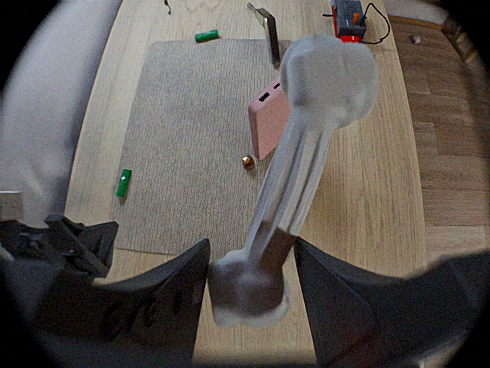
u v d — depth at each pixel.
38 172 0.364
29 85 0.327
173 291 0.082
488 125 1.160
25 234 0.197
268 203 0.124
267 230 0.126
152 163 0.410
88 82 0.474
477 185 1.091
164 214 0.387
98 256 0.262
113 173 0.414
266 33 0.396
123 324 0.051
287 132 0.126
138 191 0.400
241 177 0.393
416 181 0.374
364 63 0.110
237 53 0.451
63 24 0.374
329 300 0.085
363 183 0.380
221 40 0.462
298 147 0.120
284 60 0.125
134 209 0.393
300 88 0.116
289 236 0.125
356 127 0.402
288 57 0.124
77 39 0.422
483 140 1.142
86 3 0.423
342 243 0.361
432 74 1.254
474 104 1.195
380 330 0.052
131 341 0.054
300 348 0.330
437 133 1.170
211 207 0.385
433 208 1.085
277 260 0.128
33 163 0.353
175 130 0.421
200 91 0.436
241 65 0.444
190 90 0.438
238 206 0.382
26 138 0.335
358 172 0.384
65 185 0.429
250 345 0.336
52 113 0.386
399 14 1.306
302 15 0.468
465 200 1.080
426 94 1.226
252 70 0.439
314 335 0.106
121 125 0.435
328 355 0.086
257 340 0.337
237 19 0.476
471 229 1.045
